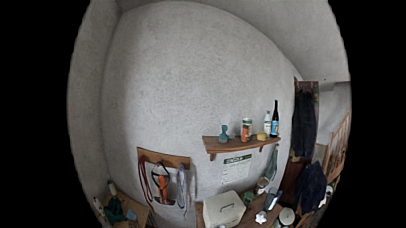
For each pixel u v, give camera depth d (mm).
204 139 491
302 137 583
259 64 682
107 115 351
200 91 554
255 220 311
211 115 572
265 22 566
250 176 668
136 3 347
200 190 551
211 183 573
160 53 487
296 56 718
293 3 206
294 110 840
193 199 536
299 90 902
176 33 510
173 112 514
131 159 419
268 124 574
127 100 424
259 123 677
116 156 367
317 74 620
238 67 623
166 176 448
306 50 487
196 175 545
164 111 499
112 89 373
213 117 575
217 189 585
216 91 580
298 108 772
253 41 672
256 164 682
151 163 451
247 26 661
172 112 512
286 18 380
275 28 564
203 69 559
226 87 597
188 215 519
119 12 278
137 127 447
